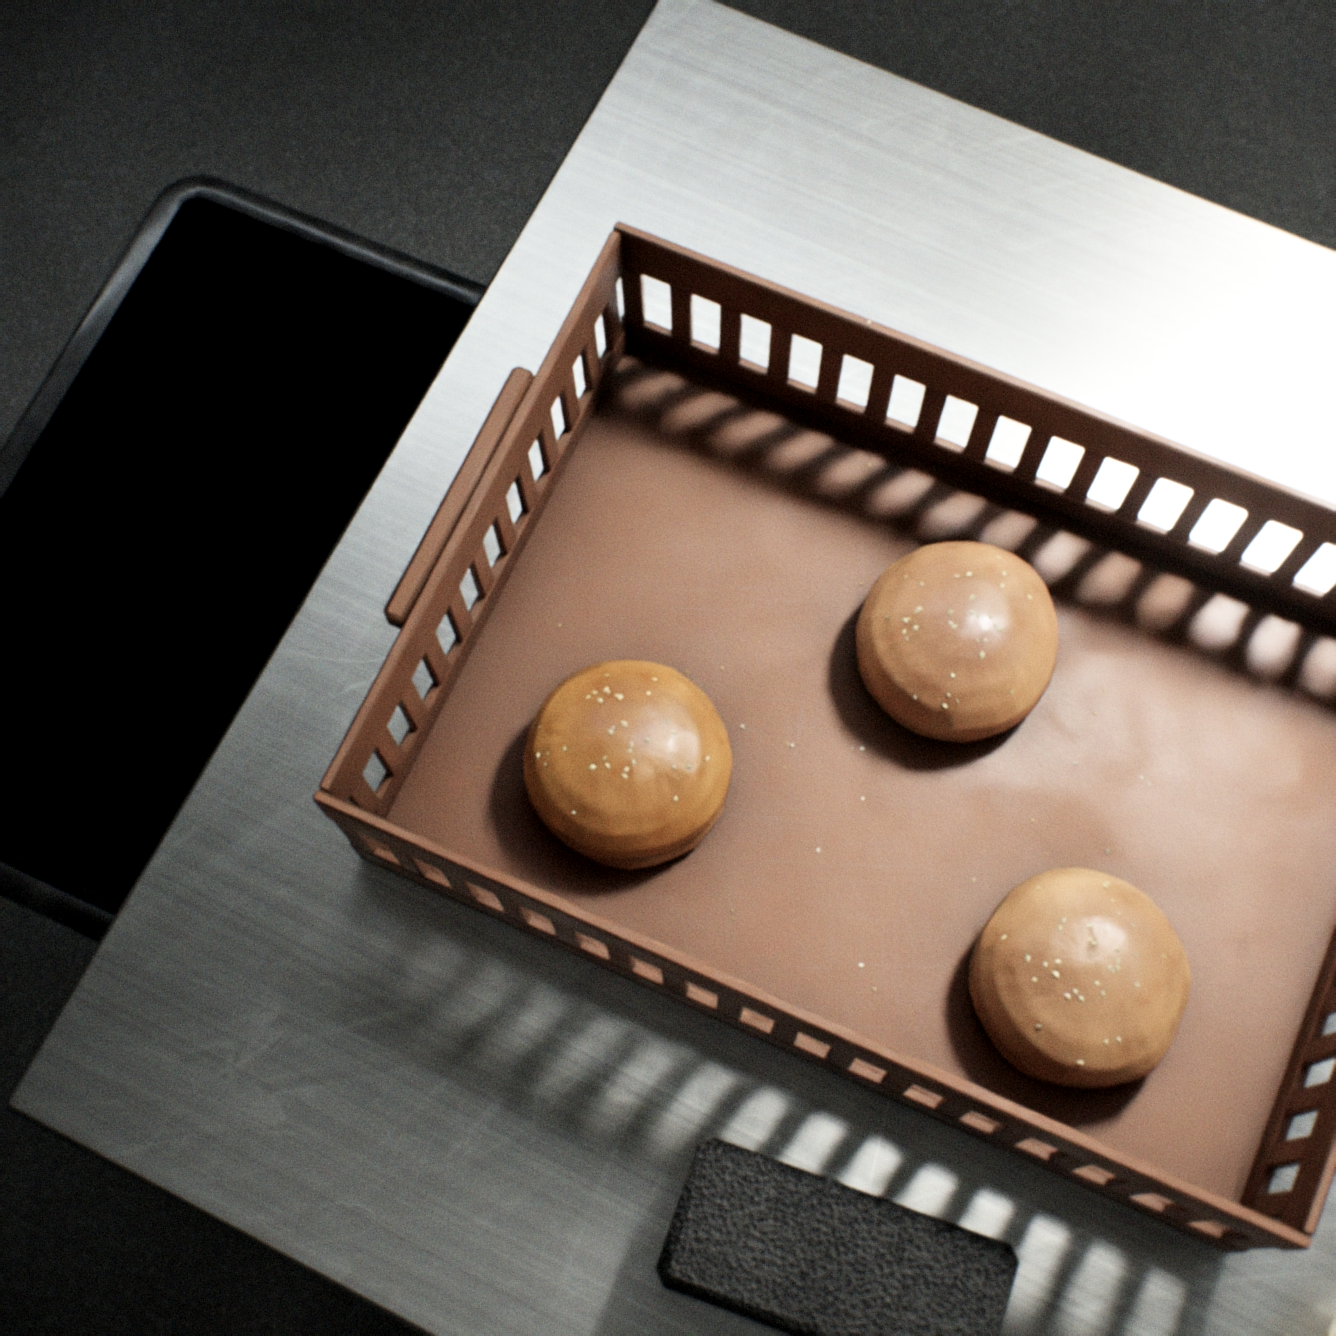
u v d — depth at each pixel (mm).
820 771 936
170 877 933
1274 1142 856
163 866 935
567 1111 894
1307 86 2111
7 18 2169
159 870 934
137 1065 905
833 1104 893
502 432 876
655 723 891
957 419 1004
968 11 2150
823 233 1040
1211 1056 889
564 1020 908
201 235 1404
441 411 1010
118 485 1436
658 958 801
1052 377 1010
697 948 910
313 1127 894
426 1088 899
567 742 891
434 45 2148
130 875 1740
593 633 961
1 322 2046
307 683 964
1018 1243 872
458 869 819
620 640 959
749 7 2156
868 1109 892
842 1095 894
